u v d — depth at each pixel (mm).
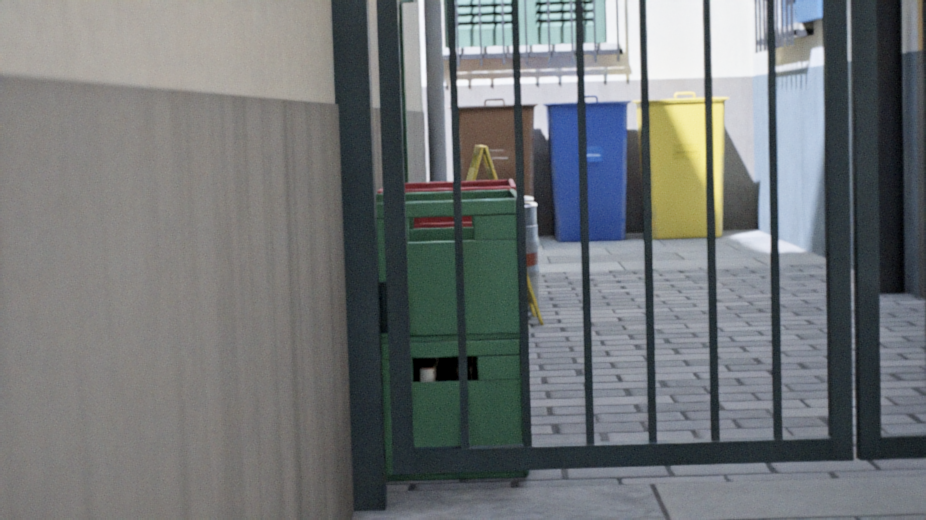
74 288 996
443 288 3115
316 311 2389
